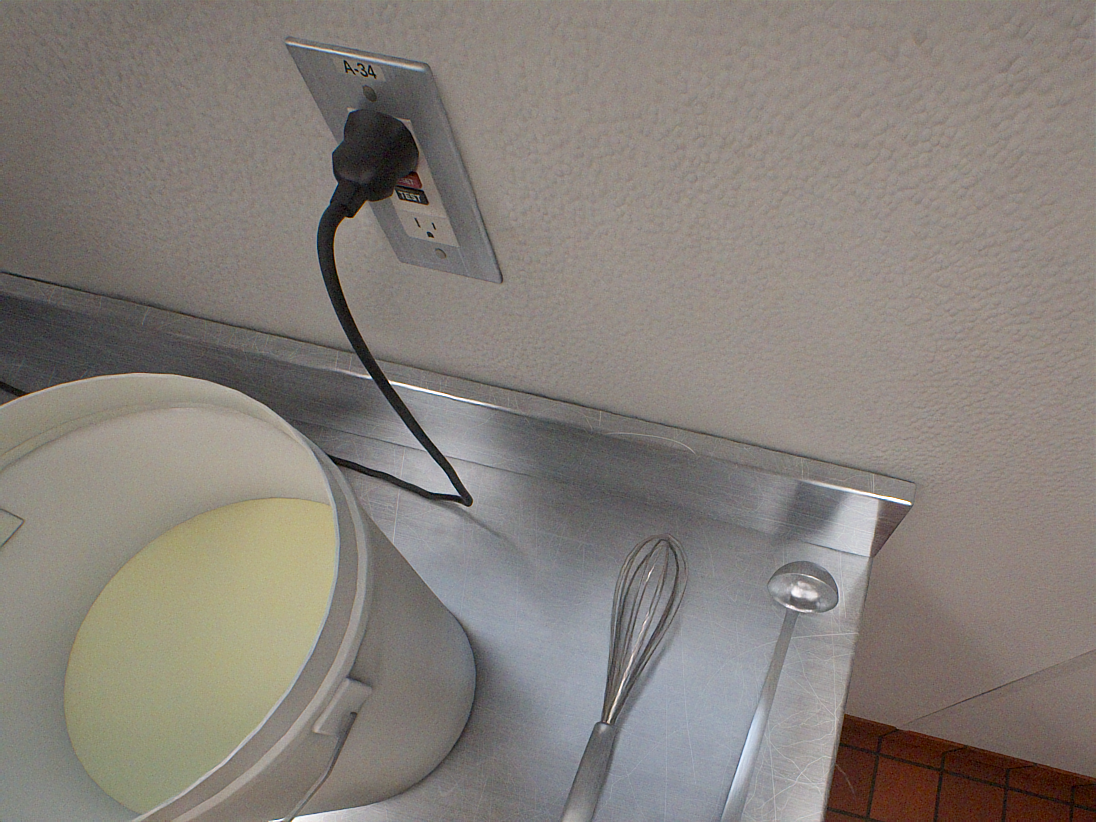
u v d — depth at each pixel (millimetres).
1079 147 232
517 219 328
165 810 238
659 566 534
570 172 295
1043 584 555
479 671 502
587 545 539
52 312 500
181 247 421
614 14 230
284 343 481
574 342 409
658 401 446
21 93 334
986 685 870
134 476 349
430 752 438
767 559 537
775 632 516
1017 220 263
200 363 517
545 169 297
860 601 526
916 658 837
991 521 481
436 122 283
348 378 478
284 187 348
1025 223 263
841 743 1378
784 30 222
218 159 342
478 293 389
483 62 258
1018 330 314
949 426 393
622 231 318
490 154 297
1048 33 204
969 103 228
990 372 344
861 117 241
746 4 217
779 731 490
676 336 380
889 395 381
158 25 279
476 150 297
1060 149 234
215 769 238
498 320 408
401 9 247
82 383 295
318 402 529
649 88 251
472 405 469
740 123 255
